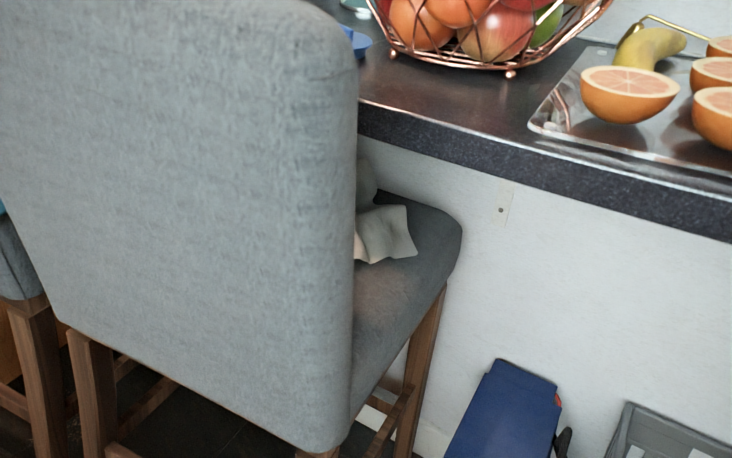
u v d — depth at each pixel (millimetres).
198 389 690
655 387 959
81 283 683
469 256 1018
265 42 367
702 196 463
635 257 878
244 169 435
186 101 424
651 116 515
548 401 986
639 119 515
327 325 517
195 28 387
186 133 444
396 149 994
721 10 708
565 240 918
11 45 486
